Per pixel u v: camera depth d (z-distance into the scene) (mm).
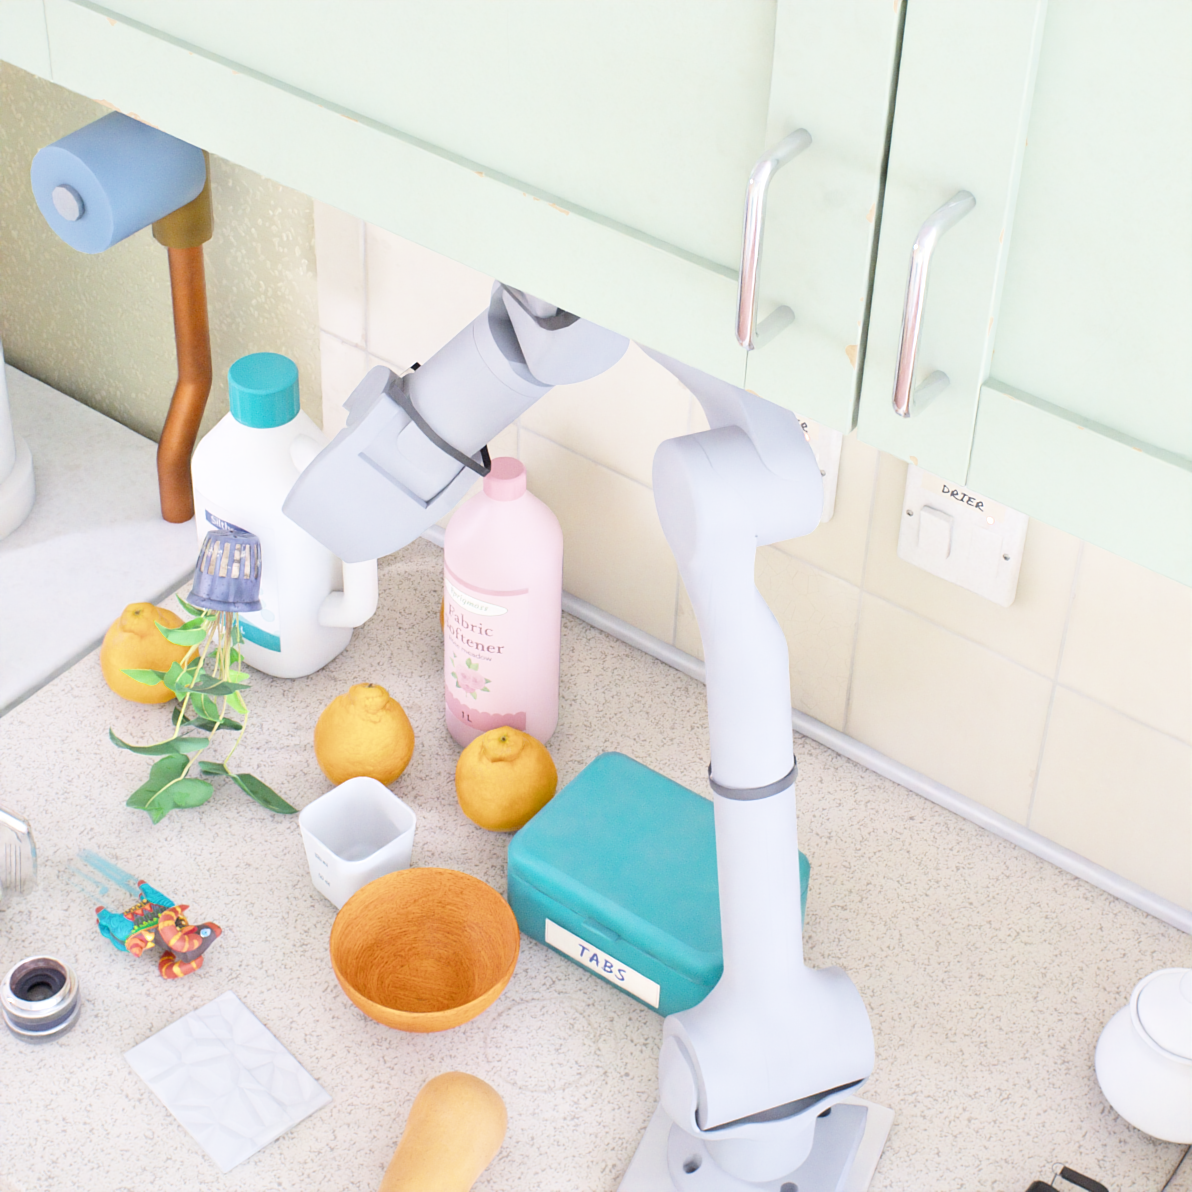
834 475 1581
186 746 1617
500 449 1789
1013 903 1597
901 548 1569
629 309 1177
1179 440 1023
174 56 1299
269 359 1654
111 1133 1419
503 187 1191
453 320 1752
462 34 1169
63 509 1957
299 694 1733
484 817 1602
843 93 1035
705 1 1068
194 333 1870
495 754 1590
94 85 1354
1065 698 1560
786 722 1267
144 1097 1441
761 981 1311
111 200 1688
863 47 1017
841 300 1091
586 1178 1407
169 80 1311
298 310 1869
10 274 2092
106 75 1343
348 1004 1505
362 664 1762
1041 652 1553
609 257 1169
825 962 1549
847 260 1078
